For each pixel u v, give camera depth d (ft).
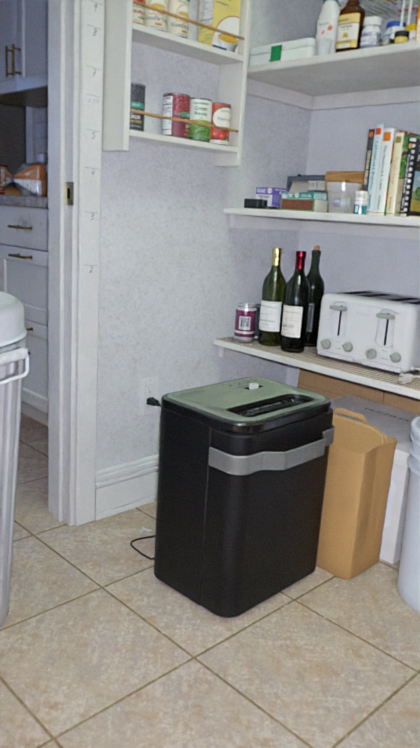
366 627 4.854
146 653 4.419
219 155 6.273
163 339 6.397
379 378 5.577
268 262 7.230
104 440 6.159
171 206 6.103
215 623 4.789
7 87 9.732
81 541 5.835
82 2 5.005
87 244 5.497
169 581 5.145
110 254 5.744
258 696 4.089
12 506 4.494
